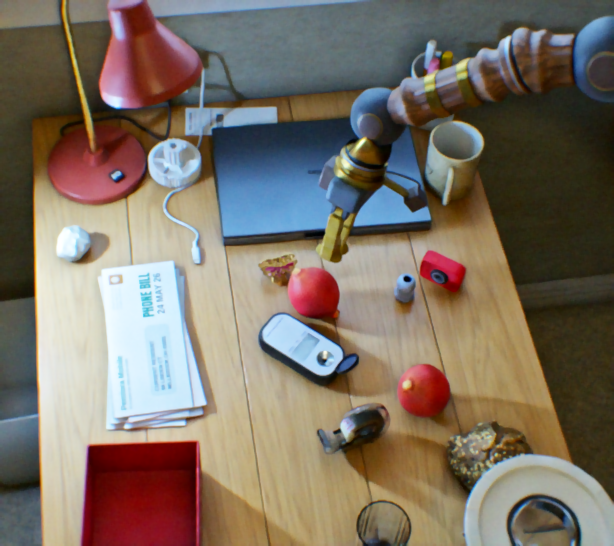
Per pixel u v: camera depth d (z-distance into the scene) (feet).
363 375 4.931
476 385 4.933
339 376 4.921
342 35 5.624
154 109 5.794
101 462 4.503
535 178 6.913
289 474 4.634
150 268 5.157
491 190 6.937
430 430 4.790
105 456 4.460
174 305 5.045
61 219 5.343
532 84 4.021
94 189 5.385
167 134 5.537
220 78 5.724
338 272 5.250
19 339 7.119
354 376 4.926
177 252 5.267
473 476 4.569
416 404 4.655
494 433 4.665
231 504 4.542
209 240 5.318
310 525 4.508
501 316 5.155
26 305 6.865
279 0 5.301
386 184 4.609
